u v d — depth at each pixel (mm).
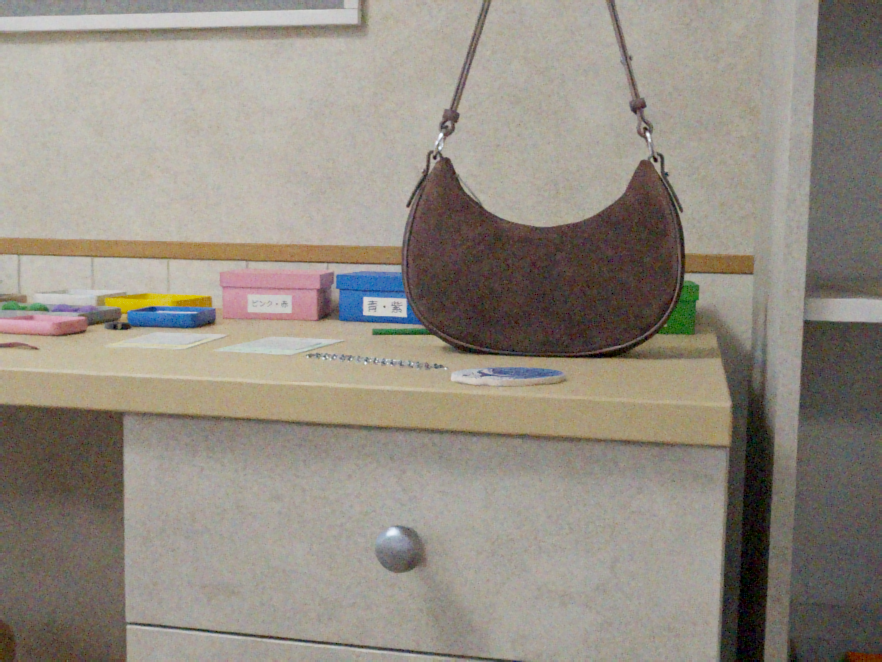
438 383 830
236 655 874
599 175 1323
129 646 893
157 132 1435
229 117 1412
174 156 1433
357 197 1387
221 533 867
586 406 783
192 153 1427
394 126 1369
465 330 1001
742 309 1301
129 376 855
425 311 1005
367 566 844
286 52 1389
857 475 1282
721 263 1299
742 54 1277
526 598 821
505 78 1336
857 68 1241
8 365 885
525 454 811
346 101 1379
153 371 866
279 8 1377
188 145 1427
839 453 1284
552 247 1000
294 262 1411
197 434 863
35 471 1483
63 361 913
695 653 798
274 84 1396
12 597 1508
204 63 1413
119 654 1482
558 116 1327
